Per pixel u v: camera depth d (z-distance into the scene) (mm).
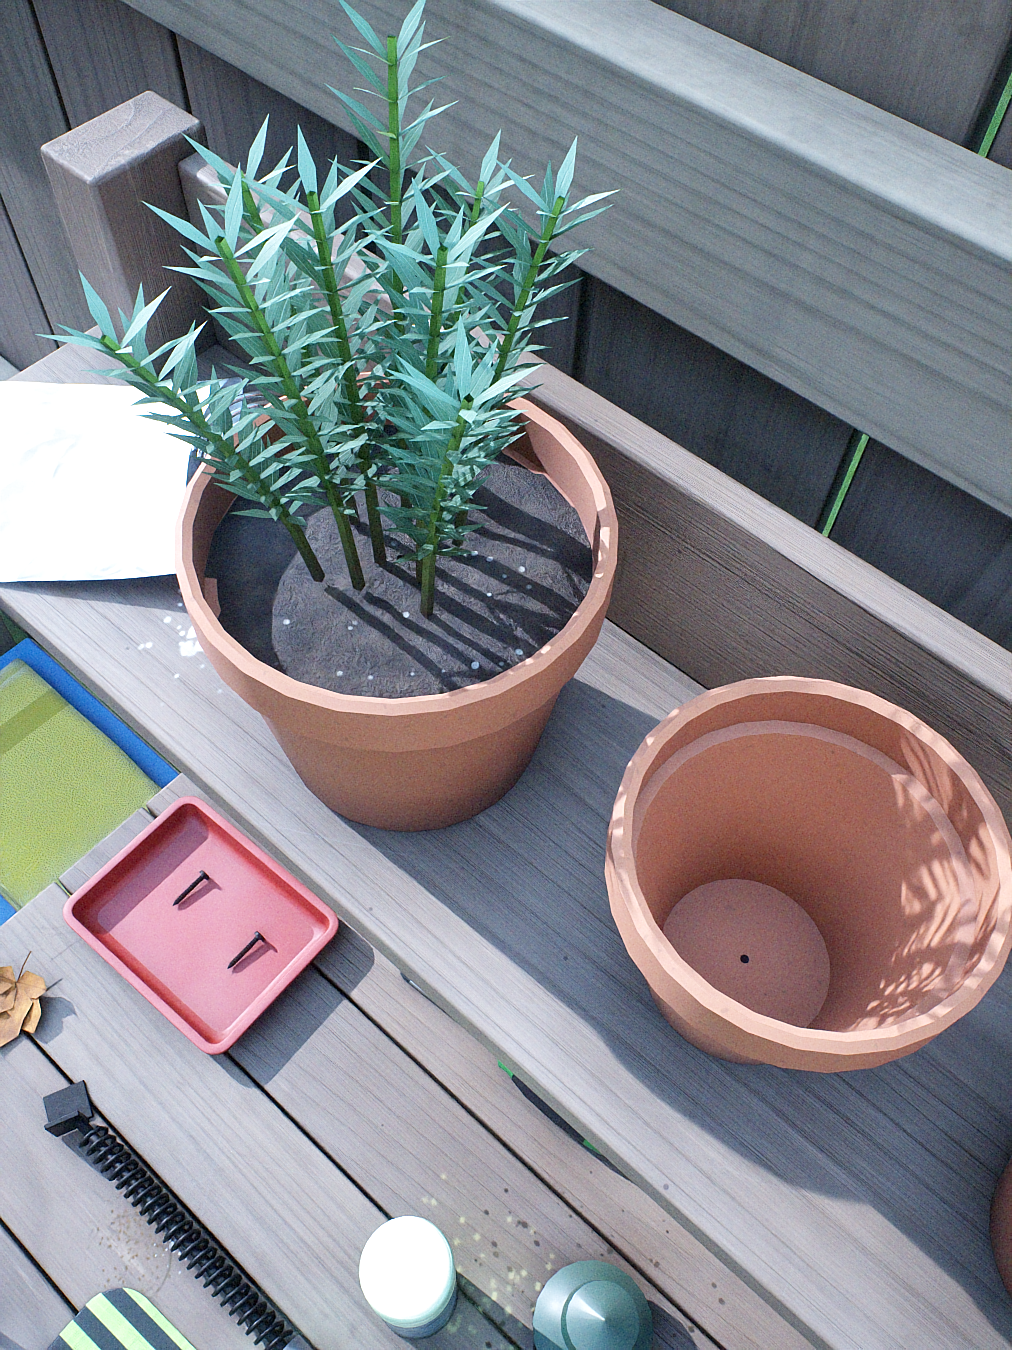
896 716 376
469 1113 837
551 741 496
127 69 662
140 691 503
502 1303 771
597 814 478
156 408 570
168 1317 761
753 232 389
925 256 351
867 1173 406
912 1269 390
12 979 867
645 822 380
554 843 470
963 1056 429
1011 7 328
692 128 379
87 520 534
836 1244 394
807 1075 424
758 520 425
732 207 388
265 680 355
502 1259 785
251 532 410
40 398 588
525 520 420
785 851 438
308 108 507
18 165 844
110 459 566
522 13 396
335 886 458
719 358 492
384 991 881
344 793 436
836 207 361
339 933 904
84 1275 772
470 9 410
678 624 493
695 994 325
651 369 525
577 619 369
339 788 432
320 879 460
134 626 522
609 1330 681
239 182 264
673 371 516
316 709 354
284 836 469
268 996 854
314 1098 837
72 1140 817
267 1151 817
